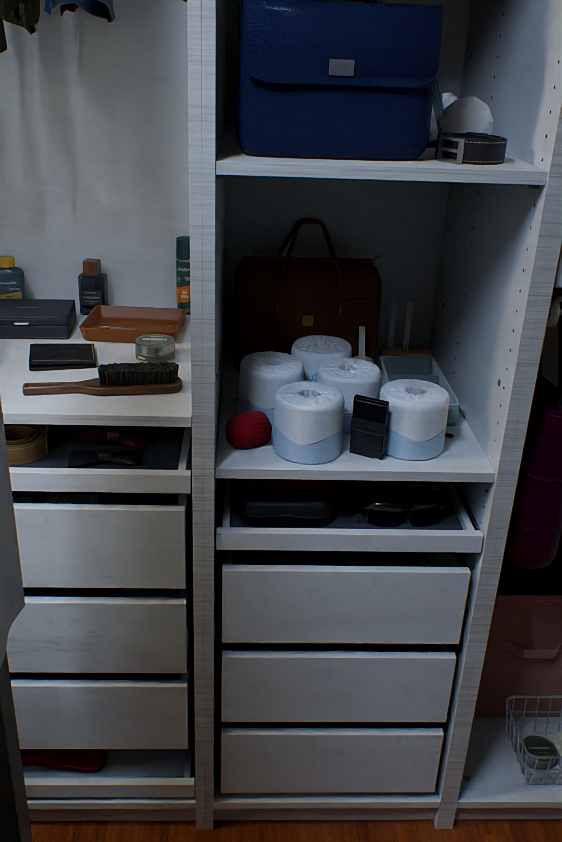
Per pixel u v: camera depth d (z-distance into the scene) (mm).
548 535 1404
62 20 1533
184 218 1699
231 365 1737
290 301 1612
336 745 1596
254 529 1388
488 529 1385
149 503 1531
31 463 1374
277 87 1118
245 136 1149
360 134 1148
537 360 1254
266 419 1386
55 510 1345
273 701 1541
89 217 1692
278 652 1507
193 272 1177
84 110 1602
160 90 1591
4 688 1092
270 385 1428
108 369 1338
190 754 1700
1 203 1674
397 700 1551
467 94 1561
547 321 1261
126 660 1487
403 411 1335
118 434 1439
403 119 1144
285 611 1451
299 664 1504
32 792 1624
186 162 1651
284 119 1135
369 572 1420
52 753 1673
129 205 1684
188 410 1301
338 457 1372
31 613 1434
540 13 1178
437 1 1540
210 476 1323
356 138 1150
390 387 1379
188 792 1638
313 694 1537
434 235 1732
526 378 1266
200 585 1415
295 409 1305
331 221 1712
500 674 1825
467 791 1695
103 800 1644
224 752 1594
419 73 1113
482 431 1424
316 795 1673
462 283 1572
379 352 1783
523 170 1140
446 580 1433
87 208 1684
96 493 1567
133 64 1570
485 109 1278
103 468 1367
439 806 1675
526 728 1858
